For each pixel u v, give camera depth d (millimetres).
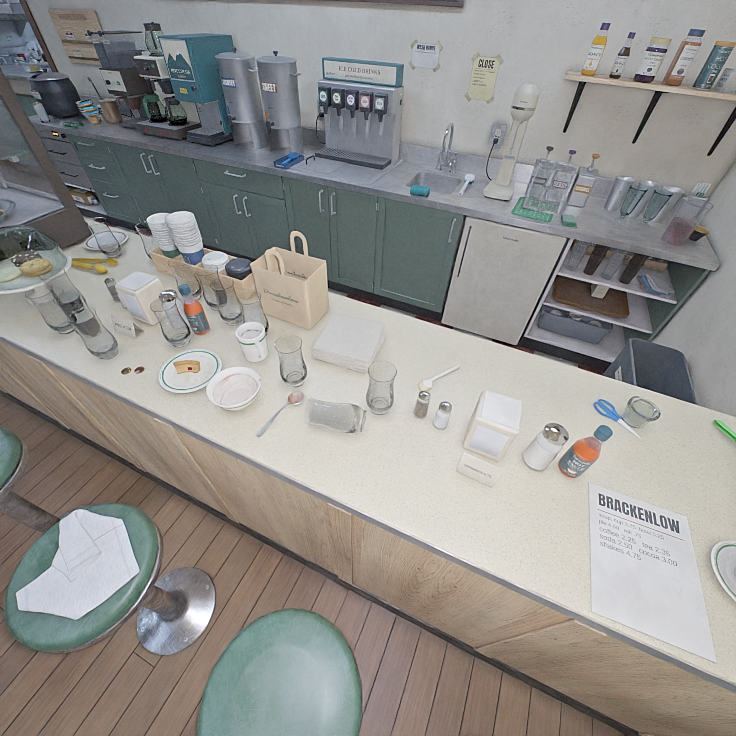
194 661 1254
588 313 2127
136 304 1088
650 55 1576
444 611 1052
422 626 1318
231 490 1154
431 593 975
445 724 1166
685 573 689
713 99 1704
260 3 2235
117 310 1198
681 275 1919
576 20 1725
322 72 2214
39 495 1645
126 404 992
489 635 1025
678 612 642
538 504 781
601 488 810
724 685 590
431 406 962
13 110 1169
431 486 802
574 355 2385
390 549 859
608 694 933
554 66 1872
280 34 2310
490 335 2488
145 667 1235
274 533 1336
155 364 1031
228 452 873
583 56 1800
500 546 717
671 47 1651
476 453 866
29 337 1090
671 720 862
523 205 1974
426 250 2258
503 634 955
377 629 1344
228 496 1237
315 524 995
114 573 855
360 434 891
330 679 741
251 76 2278
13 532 1525
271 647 773
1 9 3037
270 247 2811
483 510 768
